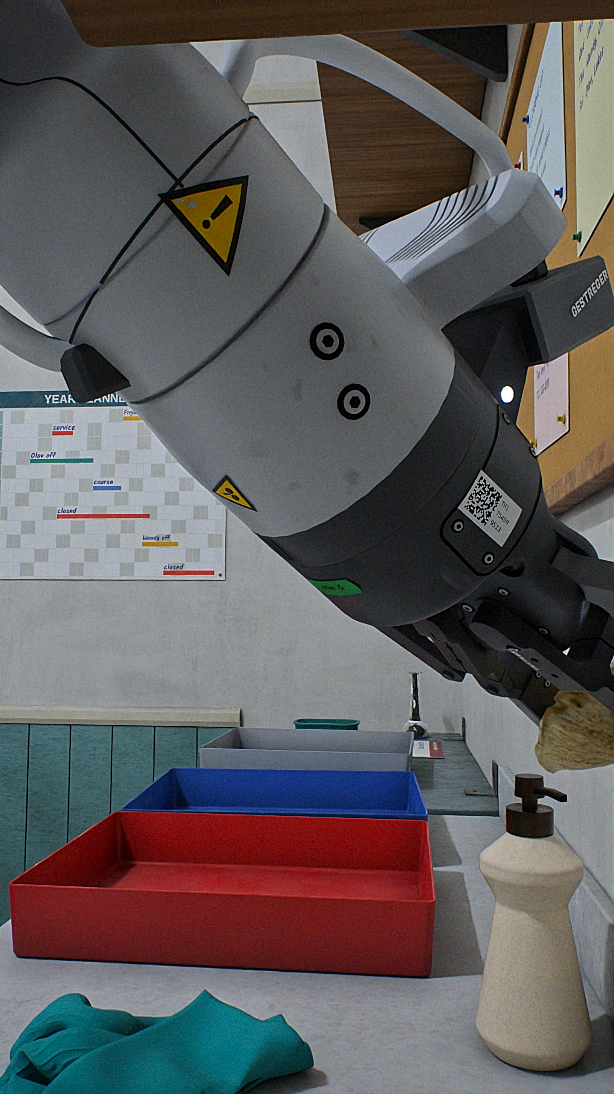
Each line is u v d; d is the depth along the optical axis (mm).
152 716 2178
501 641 256
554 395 800
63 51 184
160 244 175
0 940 744
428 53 1408
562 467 772
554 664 258
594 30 641
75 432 2271
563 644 261
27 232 173
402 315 206
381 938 674
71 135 164
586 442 677
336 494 208
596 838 706
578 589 236
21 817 2199
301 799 1230
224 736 1601
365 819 942
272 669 2179
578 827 774
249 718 2174
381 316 200
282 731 1684
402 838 935
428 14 139
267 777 1238
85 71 165
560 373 771
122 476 2250
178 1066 499
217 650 2195
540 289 258
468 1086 518
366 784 1229
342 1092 510
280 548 231
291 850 946
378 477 207
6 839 2198
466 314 275
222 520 2216
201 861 954
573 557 240
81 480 2259
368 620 245
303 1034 581
